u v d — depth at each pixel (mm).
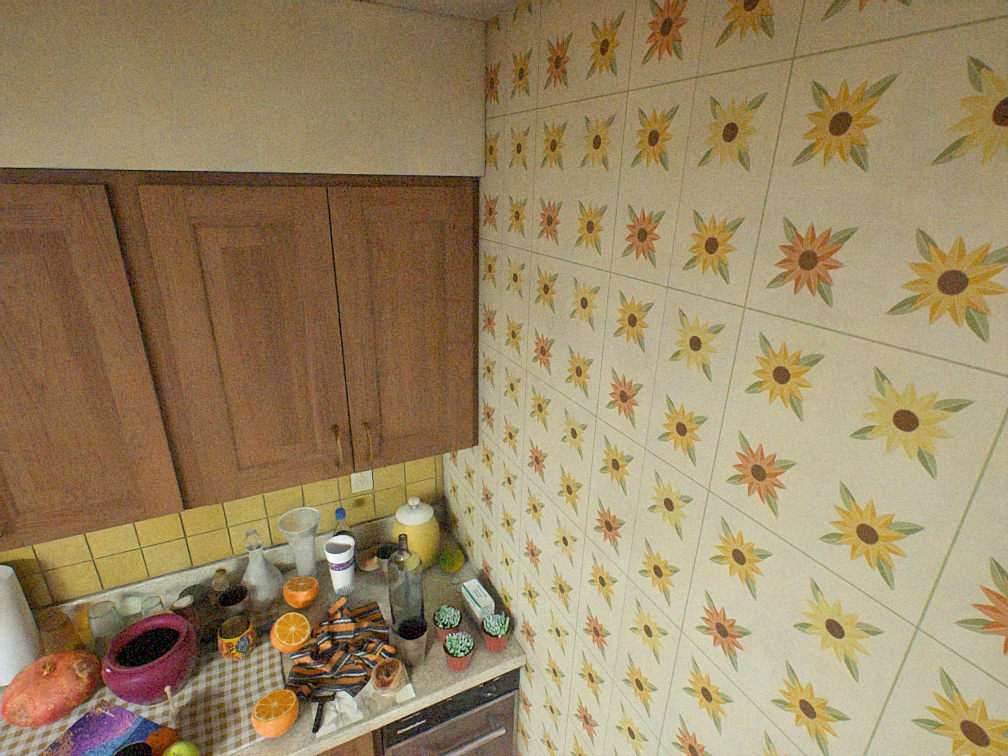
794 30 533
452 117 1132
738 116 604
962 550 468
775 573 652
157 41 876
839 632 587
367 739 1301
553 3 885
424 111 1102
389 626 1480
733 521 700
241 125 967
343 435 1285
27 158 853
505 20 1032
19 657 1301
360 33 1003
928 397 475
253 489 1229
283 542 1665
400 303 1238
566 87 887
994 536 446
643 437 842
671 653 860
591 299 913
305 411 1227
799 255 564
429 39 1060
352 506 1733
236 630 1420
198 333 1066
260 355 1135
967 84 418
